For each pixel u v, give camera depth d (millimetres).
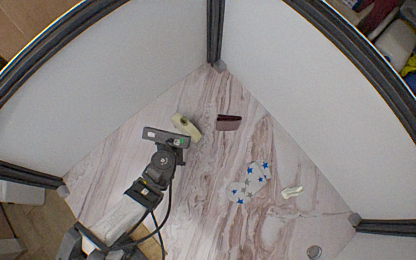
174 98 916
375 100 419
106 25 464
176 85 931
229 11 649
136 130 881
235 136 878
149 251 755
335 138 640
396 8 715
